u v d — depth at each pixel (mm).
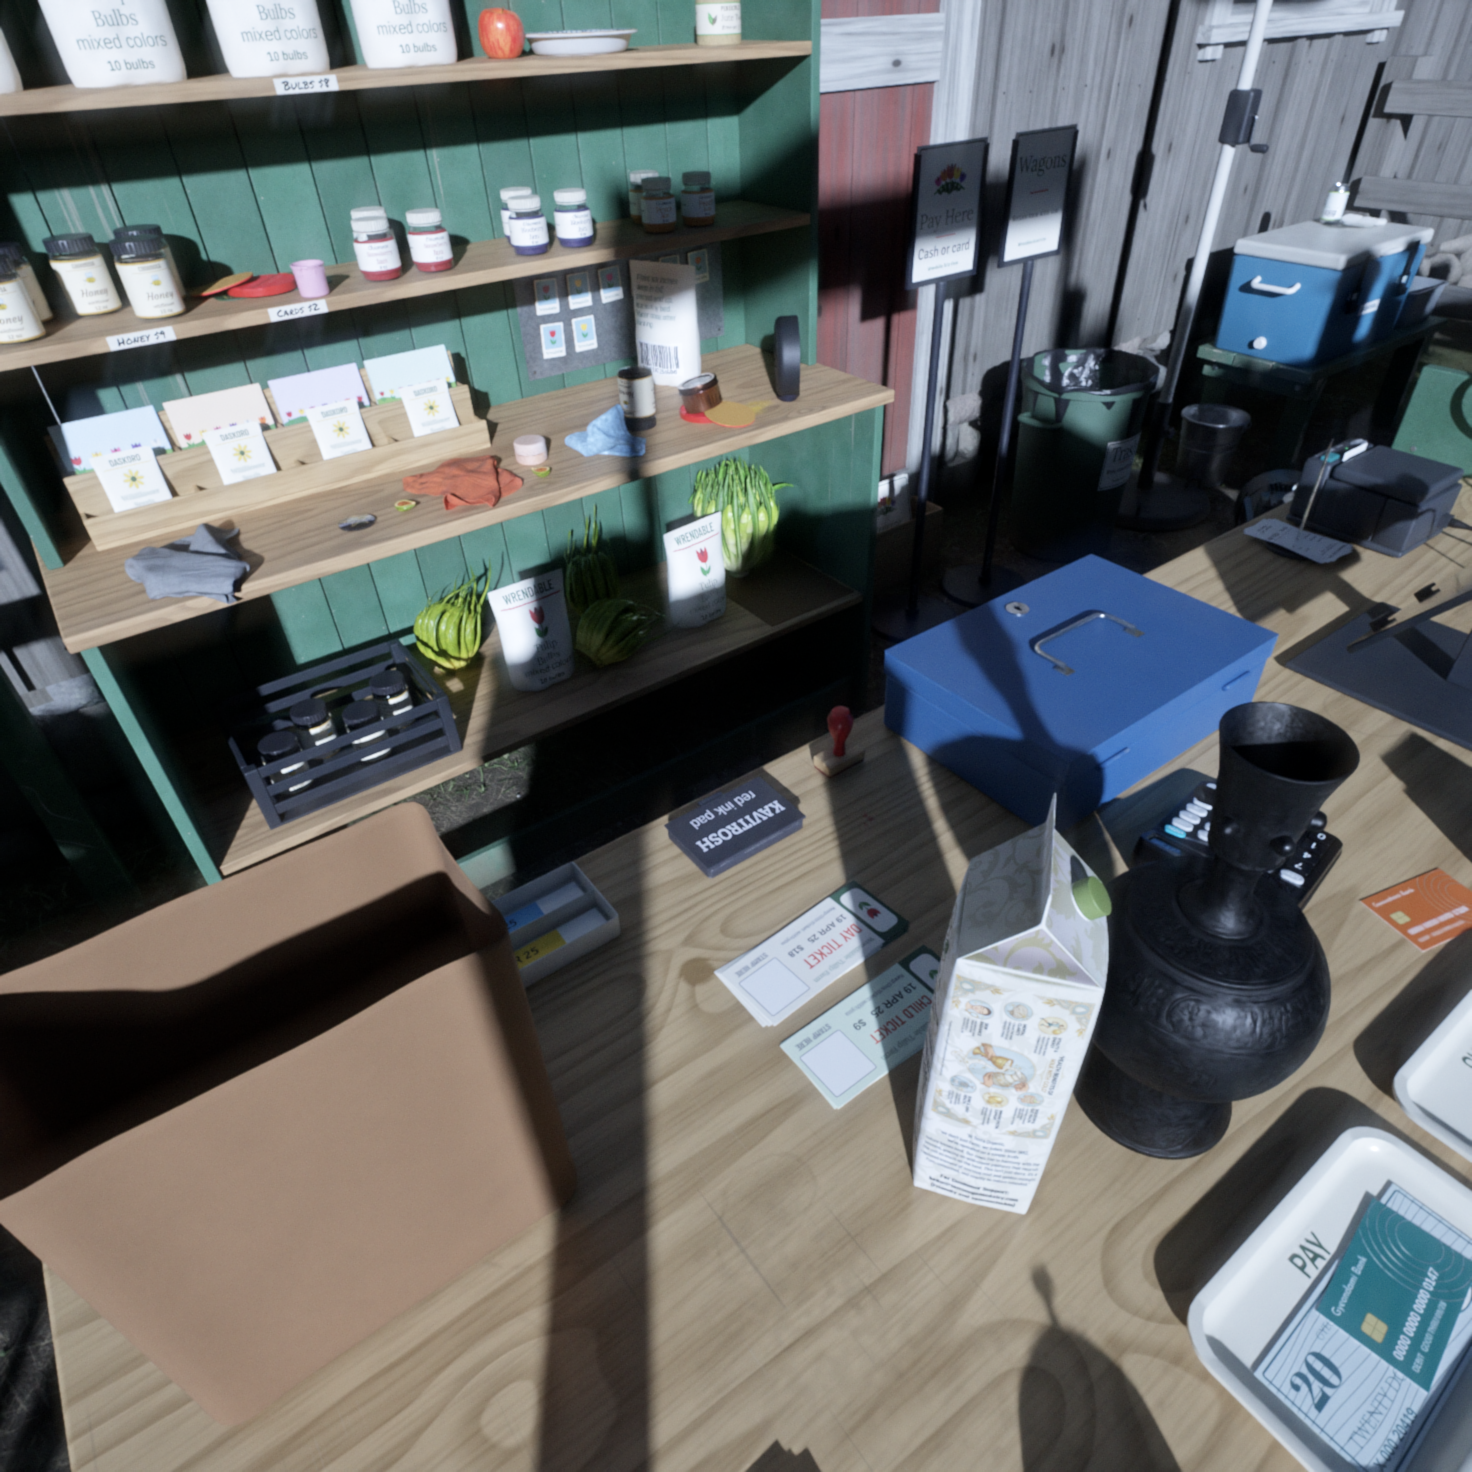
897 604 2841
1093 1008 433
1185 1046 491
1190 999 487
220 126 1482
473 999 432
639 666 2041
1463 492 1306
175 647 1814
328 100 1548
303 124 1543
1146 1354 498
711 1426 479
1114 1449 466
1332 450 1212
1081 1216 555
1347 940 707
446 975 416
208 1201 396
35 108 1180
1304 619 1061
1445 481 1135
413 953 552
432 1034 428
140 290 1358
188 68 1427
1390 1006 661
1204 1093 506
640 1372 499
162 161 1460
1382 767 860
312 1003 526
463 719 1909
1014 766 796
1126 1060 521
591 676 2017
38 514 1400
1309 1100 608
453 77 1430
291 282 1504
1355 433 3839
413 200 1690
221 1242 412
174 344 1582
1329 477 1191
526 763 2332
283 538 1490
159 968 460
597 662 1993
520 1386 495
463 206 1744
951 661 860
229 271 1579
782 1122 607
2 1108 394
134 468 1489
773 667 2632
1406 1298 511
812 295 2011
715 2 1672
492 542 2107
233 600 1357
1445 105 3559
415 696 1968
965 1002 453
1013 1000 441
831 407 1884
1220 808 464
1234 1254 523
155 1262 394
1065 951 418
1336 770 444
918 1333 509
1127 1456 464
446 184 1710
